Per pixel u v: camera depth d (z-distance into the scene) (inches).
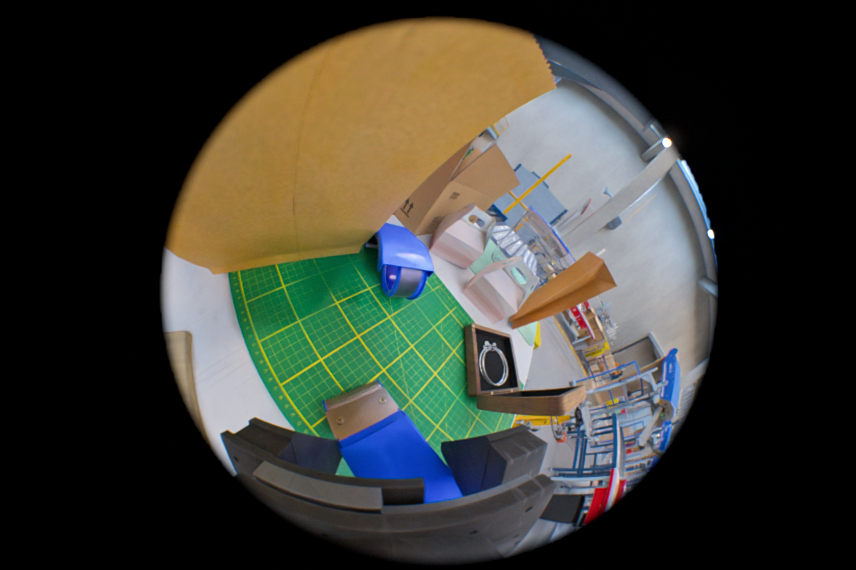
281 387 3.68
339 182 2.87
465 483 2.24
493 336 11.59
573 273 10.55
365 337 6.78
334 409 3.80
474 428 6.98
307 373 4.57
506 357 11.36
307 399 4.06
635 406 113.84
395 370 6.75
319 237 5.04
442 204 11.35
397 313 8.45
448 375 8.11
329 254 7.42
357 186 3.31
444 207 11.97
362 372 5.88
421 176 3.76
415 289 7.49
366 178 3.15
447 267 13.56
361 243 7.75
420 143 2.55
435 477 2.77
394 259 5.88
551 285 12.70
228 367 2.60
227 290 3.58
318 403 4.23
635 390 53.65
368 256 9.26
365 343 6.64
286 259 5.73
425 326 9.05
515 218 75.58
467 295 12.69
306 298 5.94
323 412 4.15
